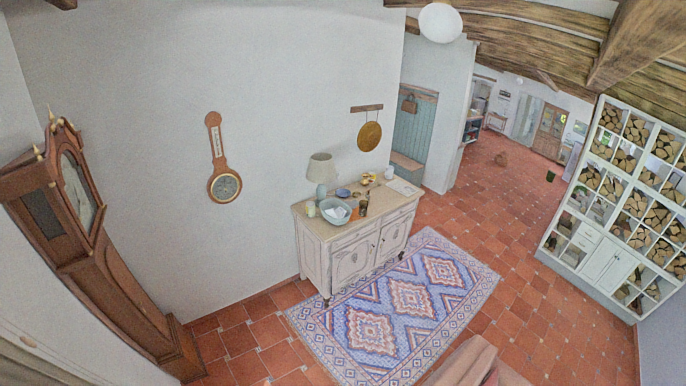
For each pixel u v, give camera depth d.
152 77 0.938
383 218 2.133
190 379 1.381
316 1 1.307
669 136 0.996
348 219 1.888
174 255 1.518
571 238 2.344
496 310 2.240
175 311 1.699
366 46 1.760
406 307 2.344
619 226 1.893
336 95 1.838
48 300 0.415
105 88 0.762
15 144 0.374
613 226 1.796
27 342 0.227
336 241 1.845
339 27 1.527
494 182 4.888
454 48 2.951
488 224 3.592
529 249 3.076
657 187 1.232
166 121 1.122
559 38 1.047
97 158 0.880
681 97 0.600
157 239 1.374
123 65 0.780
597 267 2.007
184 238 1.530
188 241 1.563
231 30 1.102
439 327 2.123
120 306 0.855
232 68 1.241
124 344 0.867
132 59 0.802
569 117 6.004
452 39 0.913
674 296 1.026
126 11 0.633
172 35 0.891
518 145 7.789
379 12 1.643
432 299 2.425
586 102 5.229
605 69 0.778
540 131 6.934
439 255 2.998
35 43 0.371
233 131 1.456
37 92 0.470
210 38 1.050
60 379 0.279
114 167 0.985
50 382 0.237
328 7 1.383
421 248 3.102
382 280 2.647
